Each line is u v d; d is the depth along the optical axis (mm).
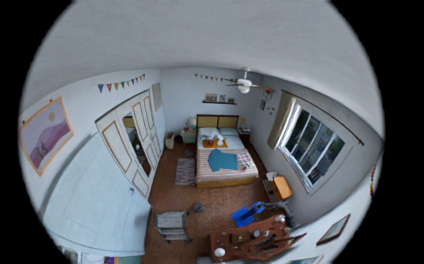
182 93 3024
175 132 3787
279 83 2019
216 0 70
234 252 680
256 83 2859
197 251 1083
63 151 319
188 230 1462
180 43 340
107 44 152
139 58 540
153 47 346
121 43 192
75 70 184
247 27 149
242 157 2475
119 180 969
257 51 340
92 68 320
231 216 1715
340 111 552
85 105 574
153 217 1601
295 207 1246
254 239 778
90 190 488
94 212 429
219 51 491
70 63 101
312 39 67
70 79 242
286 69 524
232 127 3699
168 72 2640
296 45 135
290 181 1635
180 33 225
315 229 310
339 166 527
